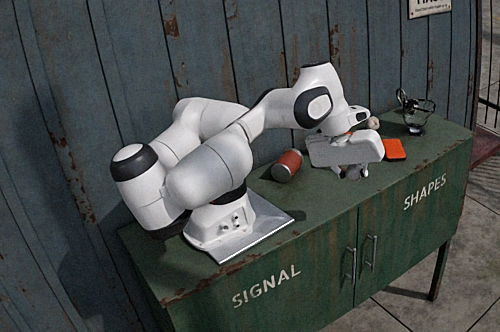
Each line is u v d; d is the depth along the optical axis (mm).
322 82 1004
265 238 1272
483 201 2791
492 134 3242
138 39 1185
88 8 1066
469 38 2005
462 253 2428
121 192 884
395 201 1489
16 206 1178
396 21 1675
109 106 1225
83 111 1188
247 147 909
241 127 1015
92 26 1094
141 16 1159
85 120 1203
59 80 1113
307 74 1004
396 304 2212
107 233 1395
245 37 1360
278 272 1310
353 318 2186
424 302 2184
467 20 1940
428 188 1582
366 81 1723
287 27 1416
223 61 1358
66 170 1225
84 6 1061
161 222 903
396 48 1739
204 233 1246
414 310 2153
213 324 1260
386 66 1750
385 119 1794
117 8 1113
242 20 1328
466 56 2047
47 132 1154
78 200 1285
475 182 2984
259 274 1268
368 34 1619
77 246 1354
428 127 1697
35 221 1239
